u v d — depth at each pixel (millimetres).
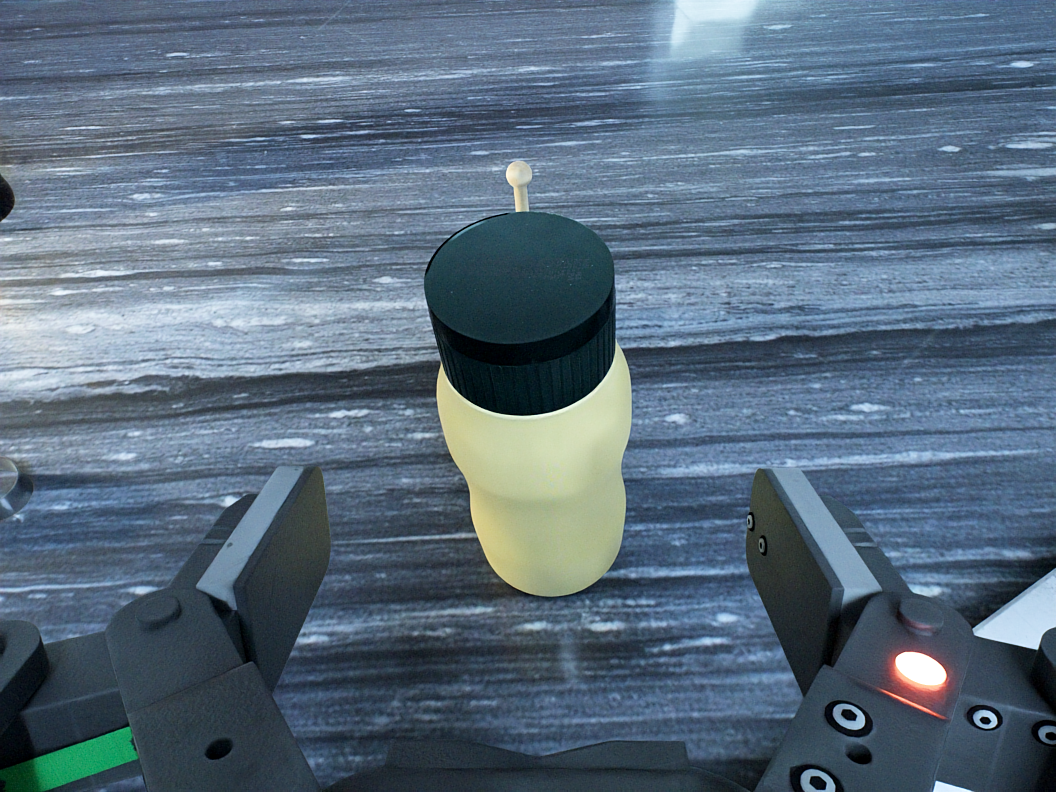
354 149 559
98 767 91
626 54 624
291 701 305
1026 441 361
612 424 241
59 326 455
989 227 460
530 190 513
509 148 547
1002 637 264
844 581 101
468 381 219
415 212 506
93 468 386
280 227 504
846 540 110
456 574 335
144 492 374
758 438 372
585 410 229
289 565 118
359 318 444
